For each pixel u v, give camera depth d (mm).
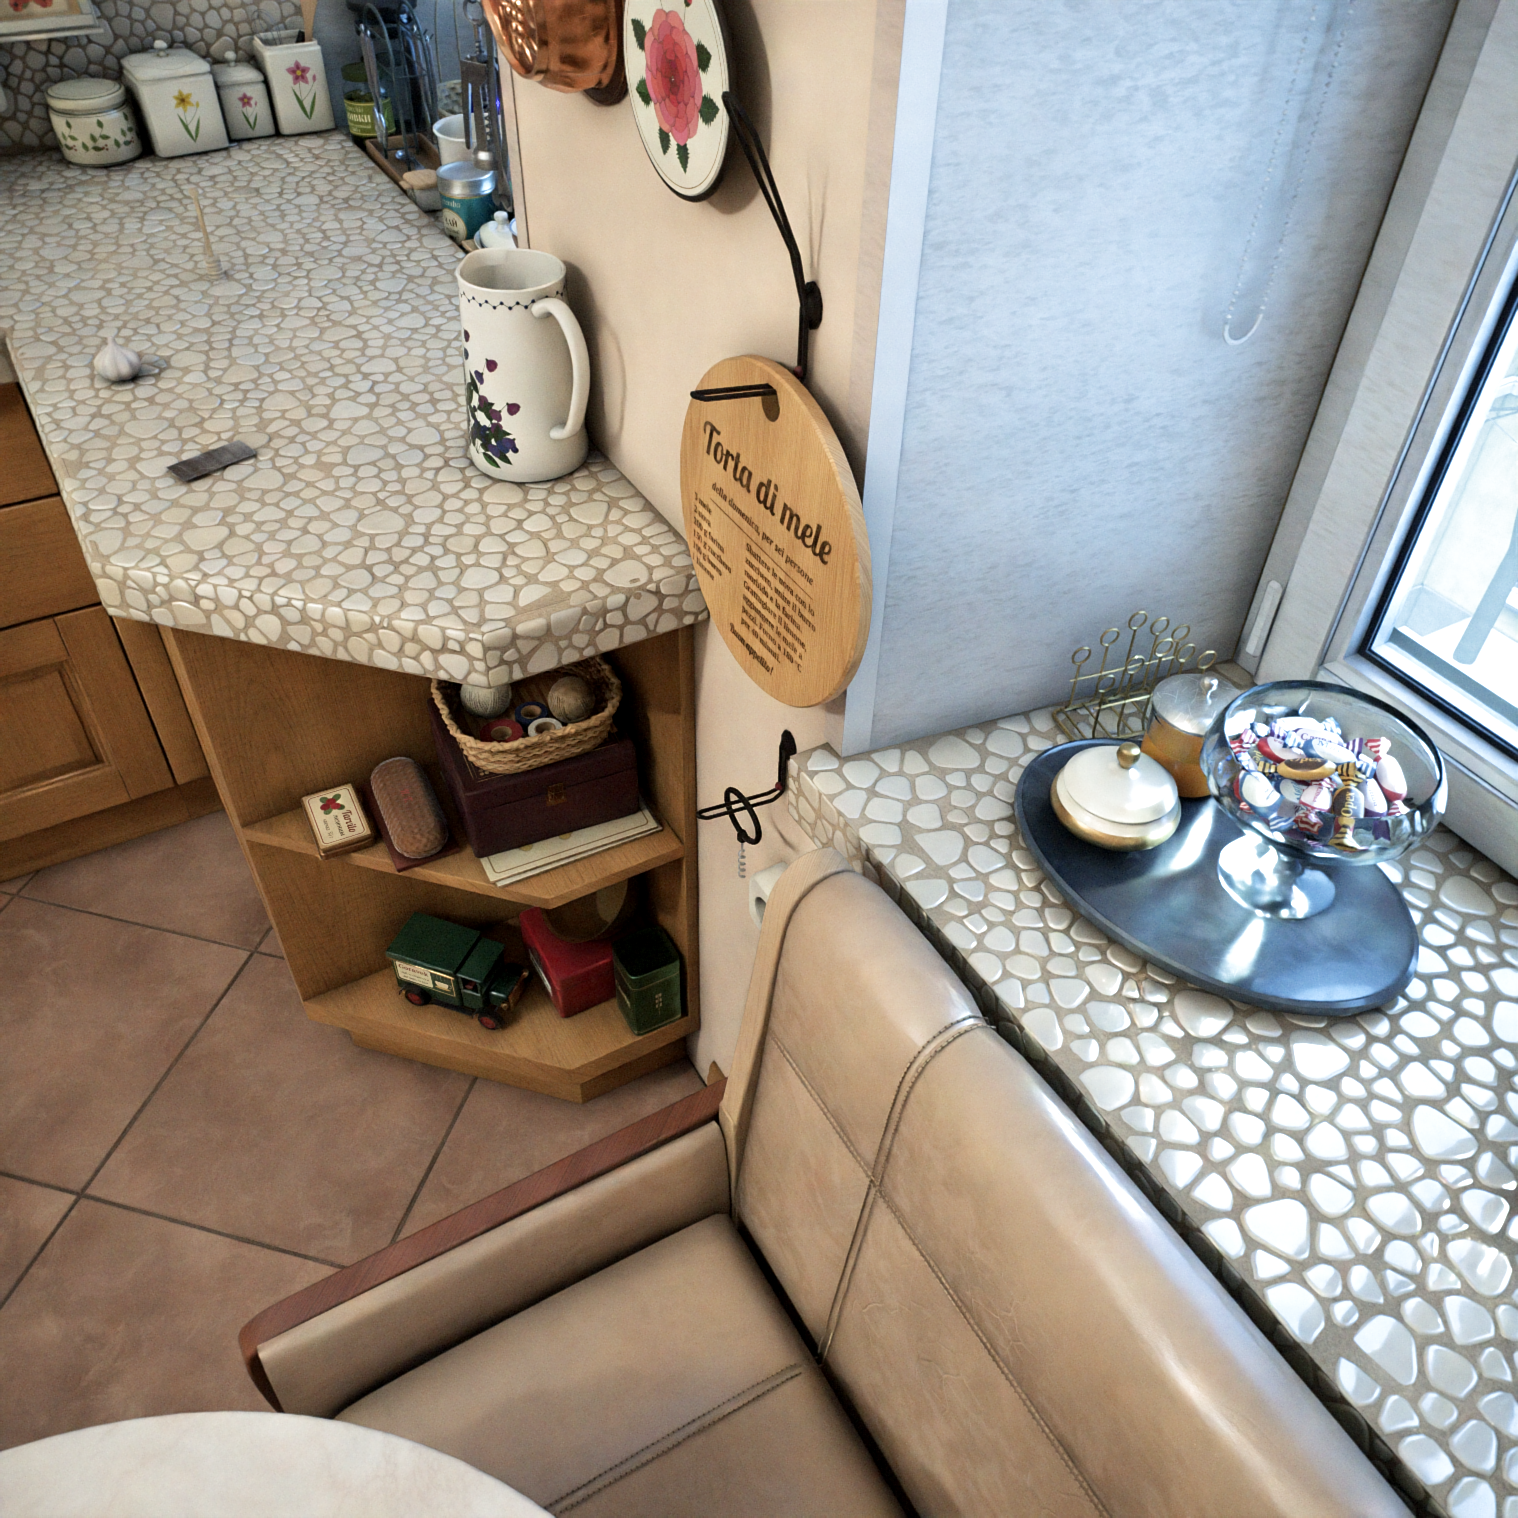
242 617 1226
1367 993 933
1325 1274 802
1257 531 1146
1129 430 1014
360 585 1209
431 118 2253
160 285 1675
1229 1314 760
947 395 929
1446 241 914
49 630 1860
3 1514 786
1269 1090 899
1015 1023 943
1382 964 953
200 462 1355
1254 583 1191
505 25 1086
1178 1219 839
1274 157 903
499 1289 1148
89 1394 1548
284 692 1465
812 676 1034
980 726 1170
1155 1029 933
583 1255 1186
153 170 1971
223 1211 1716
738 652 1140
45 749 1968
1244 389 1032
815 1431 1103
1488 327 931
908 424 932
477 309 1240
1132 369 976
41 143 2013
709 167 931
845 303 899
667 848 1536
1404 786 934
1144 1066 910
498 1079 1861
